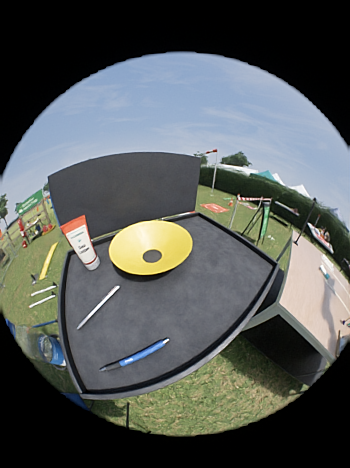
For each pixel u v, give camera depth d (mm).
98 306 144
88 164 163
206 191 5924
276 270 227
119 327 130
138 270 182
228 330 139
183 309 173
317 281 322
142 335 128
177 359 102
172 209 413
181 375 73
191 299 190
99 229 283
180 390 326
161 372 81
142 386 52
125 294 183
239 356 558
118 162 212
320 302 206
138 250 270
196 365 86
